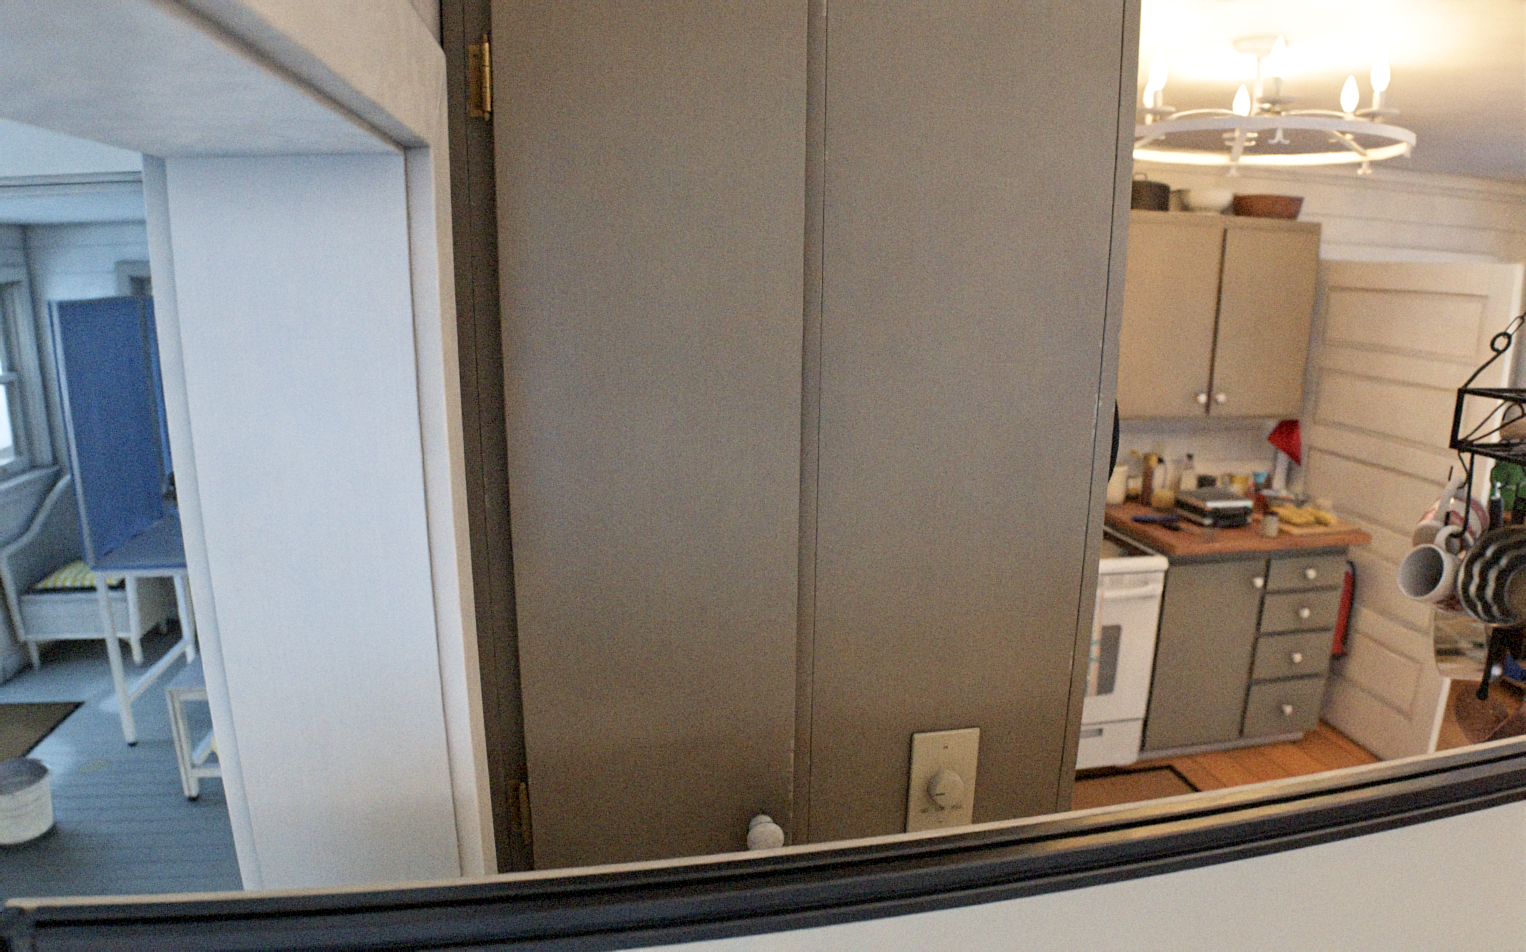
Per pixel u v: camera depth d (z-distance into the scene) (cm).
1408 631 351.0
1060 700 91.5
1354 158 215.7
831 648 85.7
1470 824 61.8
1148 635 344.9
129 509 386.4
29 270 451.7
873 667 86.9
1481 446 120.4
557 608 78.2
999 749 91.6
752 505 79.1
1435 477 336.7
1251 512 351.0
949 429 82.7
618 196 71.4
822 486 81.9
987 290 80.3
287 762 61.3
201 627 58.6
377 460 57.8
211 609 58.5
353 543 58.7
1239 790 56.3
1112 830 53.4
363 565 59.1
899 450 82.3
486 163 70.9
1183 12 181.6
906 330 79.9
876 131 75.5
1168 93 266.2
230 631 58.5
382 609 60.0
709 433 77.0
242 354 54.8
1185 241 353.9
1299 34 191.2
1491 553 113.7
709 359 75.6
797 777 88.3
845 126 75.0
